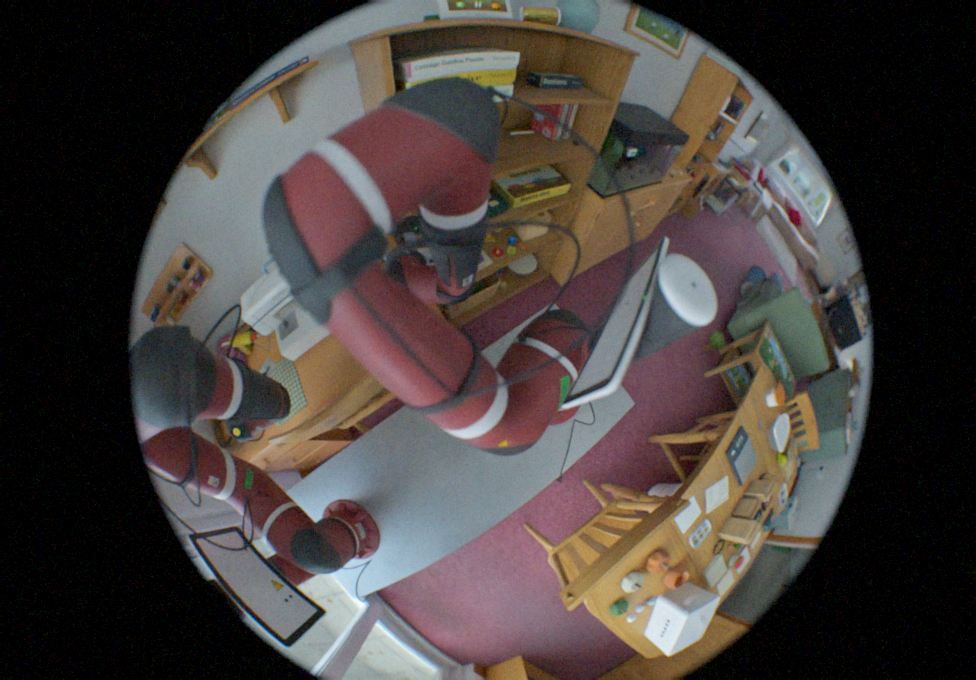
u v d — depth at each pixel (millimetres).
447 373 244
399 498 660
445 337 242
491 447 368
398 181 145
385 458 693
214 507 399
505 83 398
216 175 263
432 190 182
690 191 1886
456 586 1107
